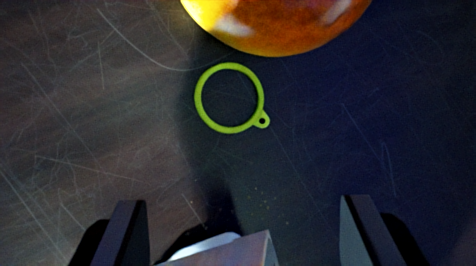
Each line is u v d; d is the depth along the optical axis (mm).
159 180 270
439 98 301
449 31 299
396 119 297
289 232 288
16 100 252
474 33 302
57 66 255
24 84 253
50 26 253
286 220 287
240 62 274
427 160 303
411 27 294
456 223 310
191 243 277
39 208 259
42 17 252
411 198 303
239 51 274
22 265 259
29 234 259
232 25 237
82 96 259
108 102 261
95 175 263
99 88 260
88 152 261
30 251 259
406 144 299
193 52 269
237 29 238
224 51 272
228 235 276
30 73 253
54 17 253
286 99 282
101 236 144
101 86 260
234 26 237
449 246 310
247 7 228
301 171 287
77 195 262
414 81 297
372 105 293
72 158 260
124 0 259
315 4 228
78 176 261
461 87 303
